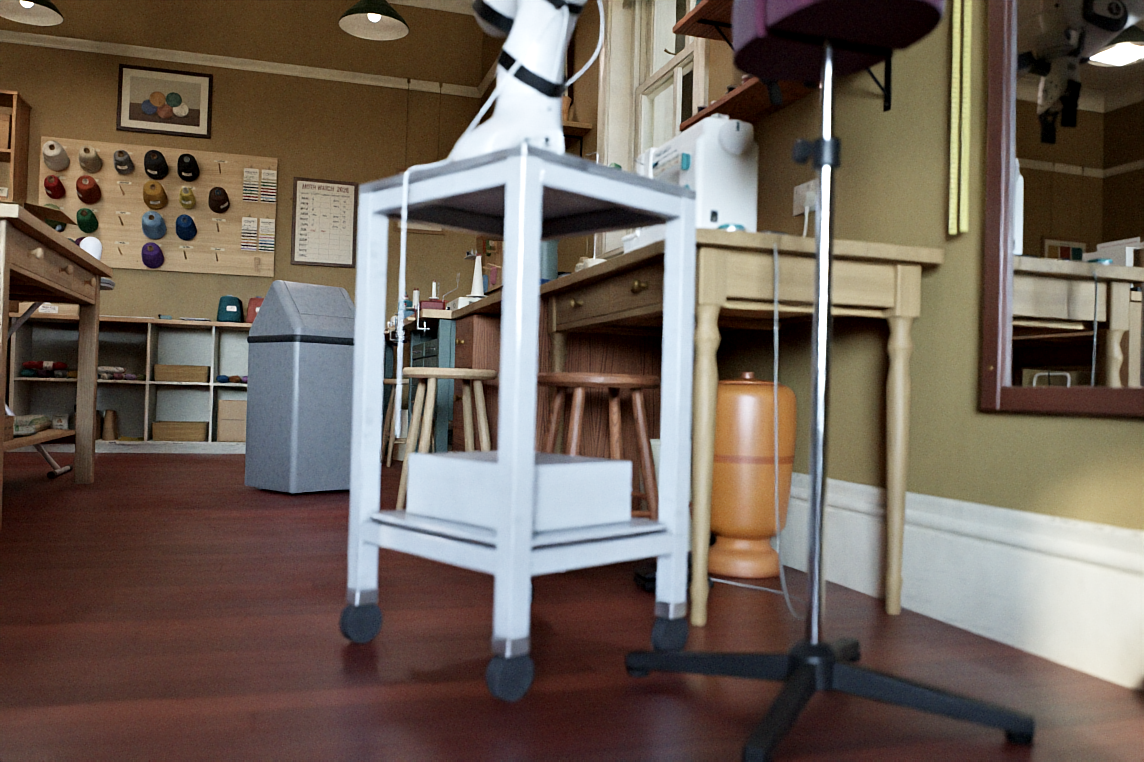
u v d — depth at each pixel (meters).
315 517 3.038
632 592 2.028
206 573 2.094
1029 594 1.622
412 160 6.409
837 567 2.186
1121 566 1.446
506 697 1.278
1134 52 1.449
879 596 2.030
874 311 1.909
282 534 2.673
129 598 1.829
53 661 1.404
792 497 2.396
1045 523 1.600
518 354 1.279
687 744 1.149
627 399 2.882
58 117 5.743
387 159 6.357
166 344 5.906
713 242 1.705
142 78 5.879
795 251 1.770
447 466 1.499
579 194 1.374
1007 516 1.686
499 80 1.542
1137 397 1.412
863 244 1.802
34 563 2.141
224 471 4.518
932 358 1.915
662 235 2.106
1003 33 1.702
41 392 5.689
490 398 3.489
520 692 1.296
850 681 1.274
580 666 1.467
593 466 1.480
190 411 5.949
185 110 5.956
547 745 1.134
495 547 1.336
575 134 4.211
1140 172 1.435
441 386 3.885
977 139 1.805
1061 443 1.588
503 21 1.571
